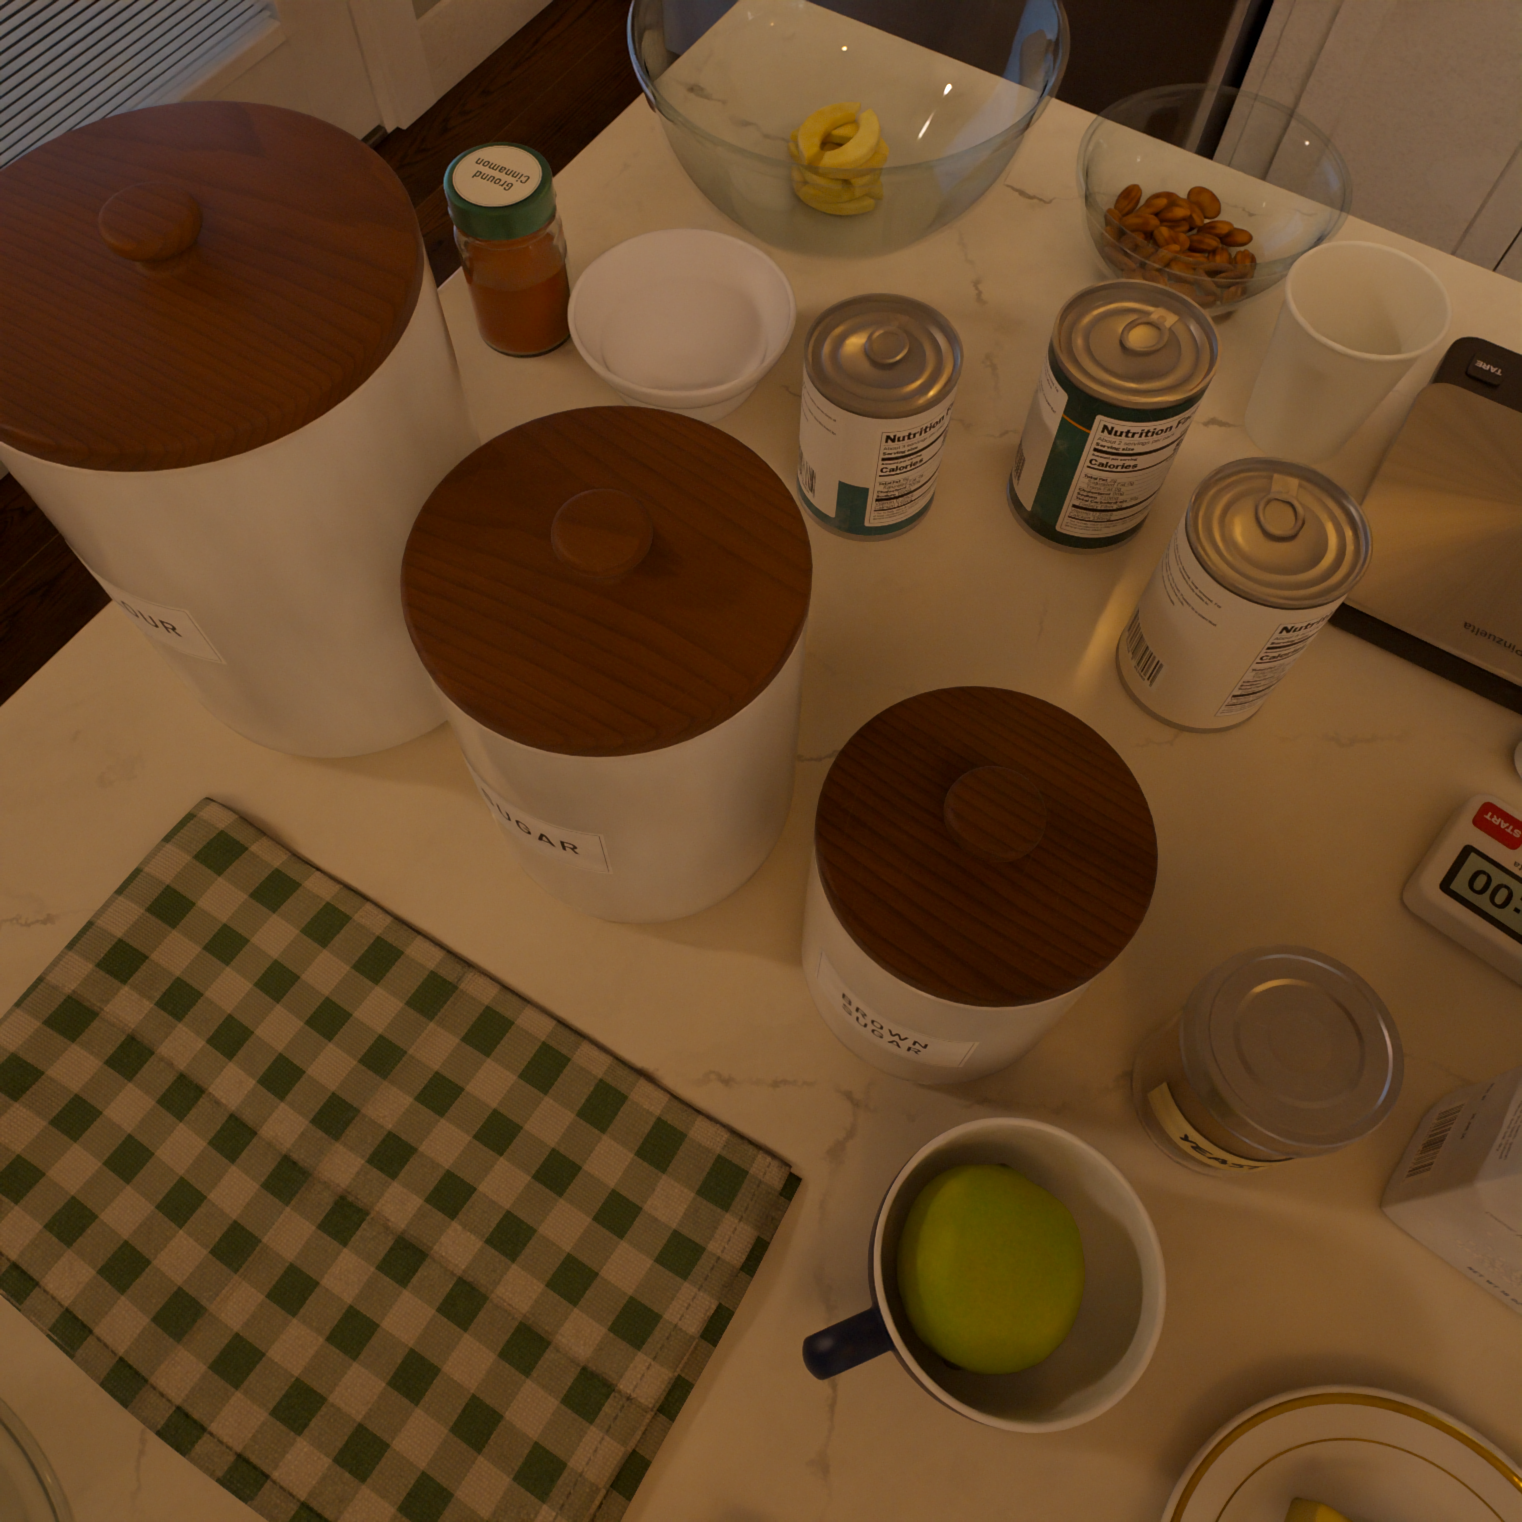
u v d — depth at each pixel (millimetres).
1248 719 597
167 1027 525
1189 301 569
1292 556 509
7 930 550
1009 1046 453
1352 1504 446
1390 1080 421
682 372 690
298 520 432
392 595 493
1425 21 1554
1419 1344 476
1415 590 601
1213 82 1666
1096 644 618
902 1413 465
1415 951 547
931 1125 513
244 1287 479
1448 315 594
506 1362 468
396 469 449
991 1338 420
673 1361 466
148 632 503
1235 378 698
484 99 2202
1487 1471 445
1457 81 1586
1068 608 628
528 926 551
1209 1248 492
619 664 395
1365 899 558
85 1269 480
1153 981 541
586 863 477
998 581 635
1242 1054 426
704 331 697
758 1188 495
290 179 437
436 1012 528
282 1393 461
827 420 579
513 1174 498
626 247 663
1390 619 594
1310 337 595
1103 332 566
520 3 2260
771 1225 492
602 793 416
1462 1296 484
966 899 401
